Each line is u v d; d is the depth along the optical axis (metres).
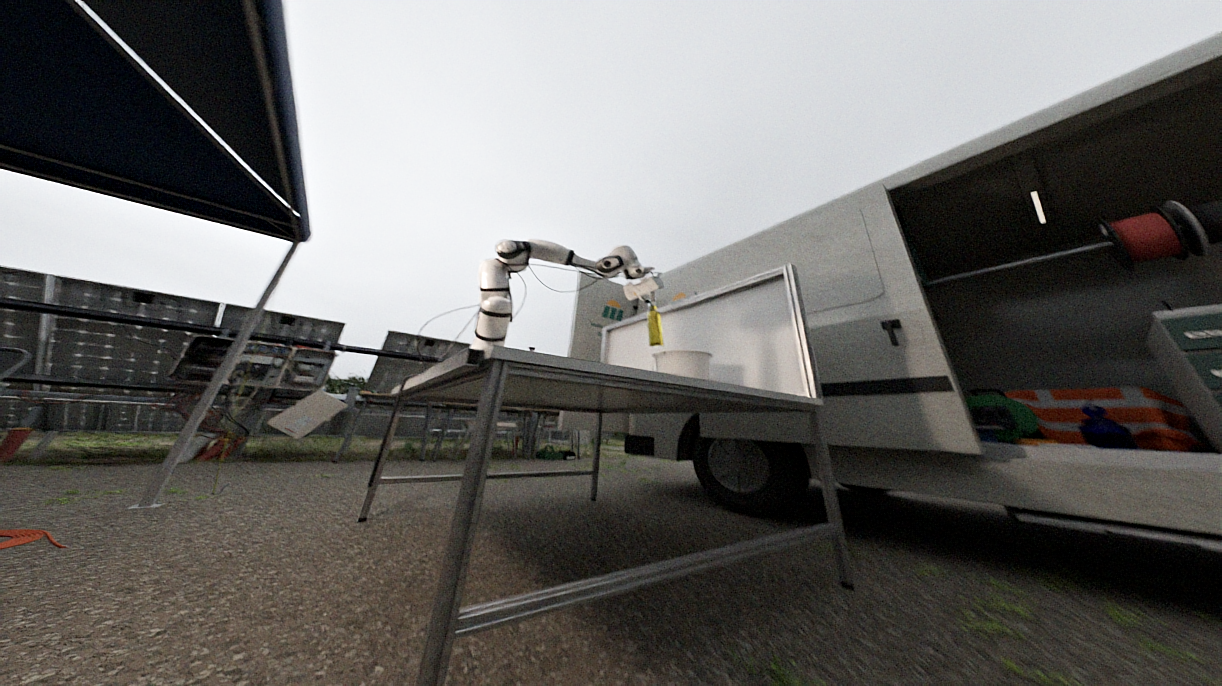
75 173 1.800
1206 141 1.618
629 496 2.313
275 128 1.355
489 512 1.744
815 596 0.989
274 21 1.005
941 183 1.956
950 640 0.800
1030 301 2.551
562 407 2.209
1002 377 2.566
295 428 3.384
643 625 0.804
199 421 1.747
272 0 0.957
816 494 2.732
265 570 0.996
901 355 1.495
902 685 0.646
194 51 1.329
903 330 1.518
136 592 0.847
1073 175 1.856
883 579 1.131
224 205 2.095
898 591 1.047
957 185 1.966
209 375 3.211
